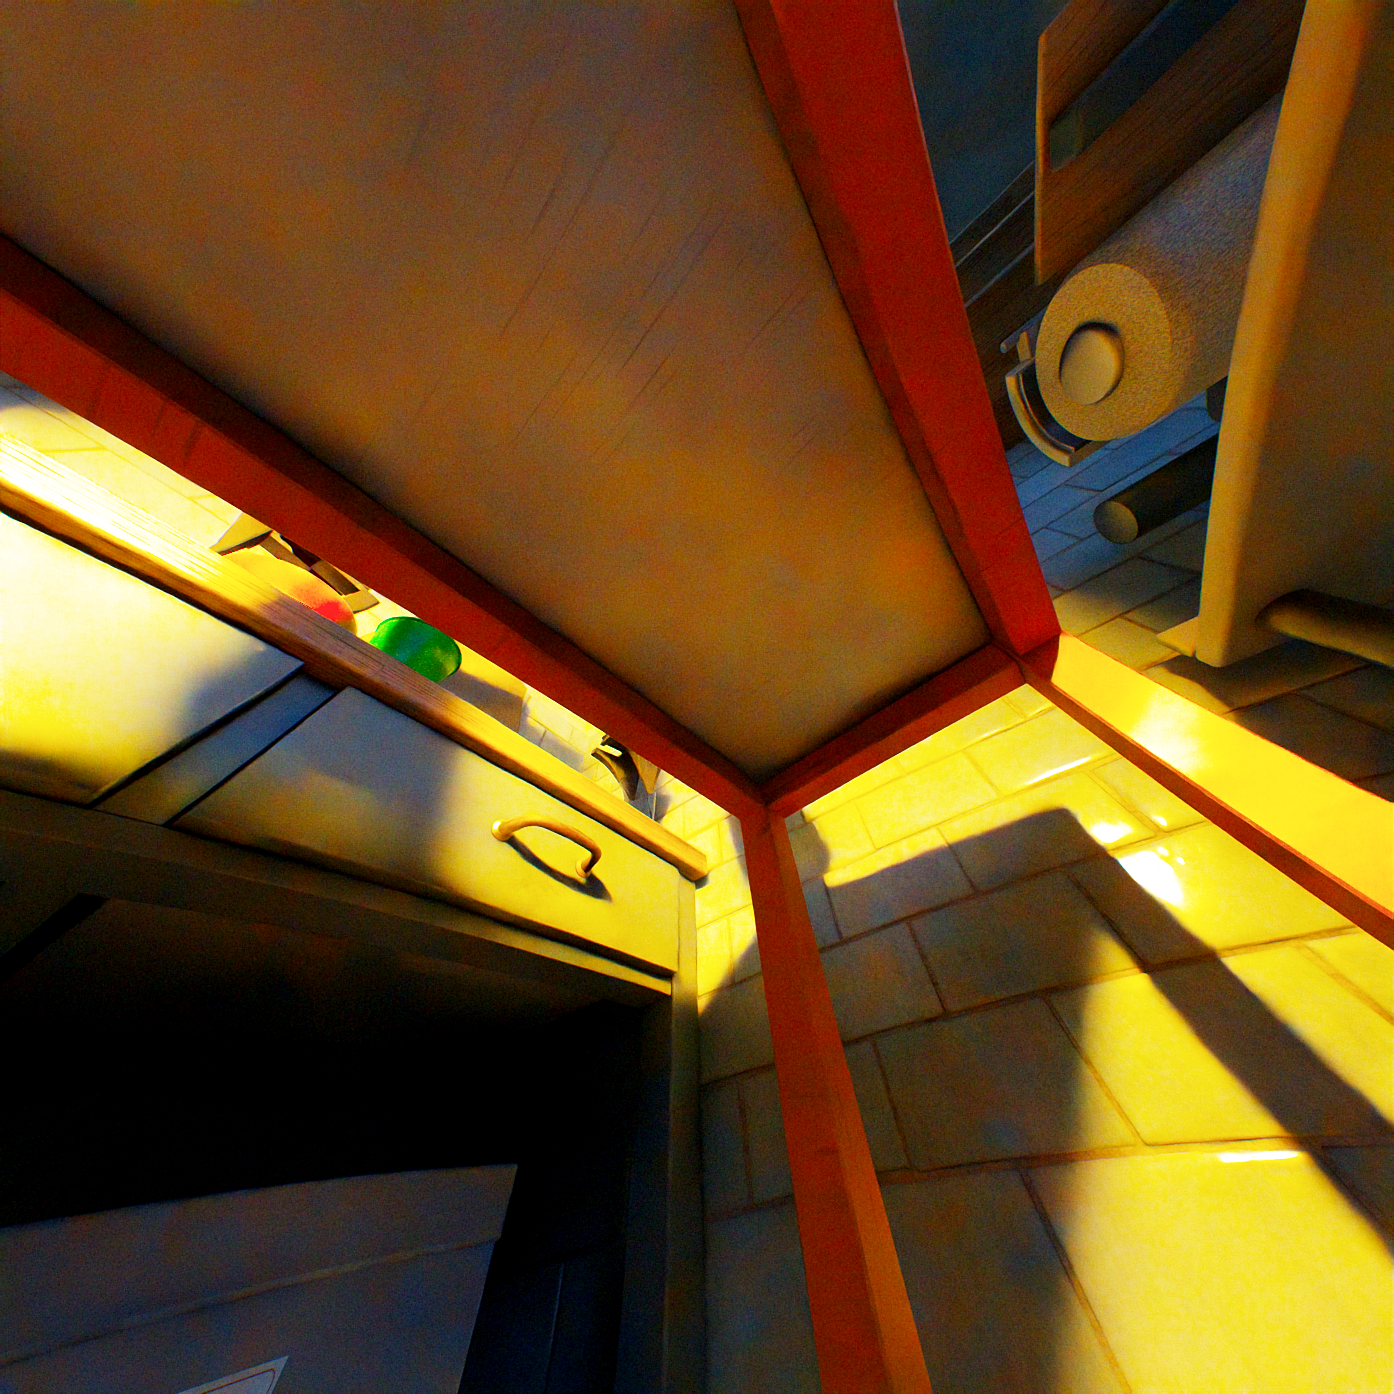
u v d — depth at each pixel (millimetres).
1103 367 392
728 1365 331
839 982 424
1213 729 211
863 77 143
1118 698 244
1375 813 172
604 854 475
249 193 167
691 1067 440
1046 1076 314
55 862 231
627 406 209
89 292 180
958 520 232
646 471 227
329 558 212
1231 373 257
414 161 164
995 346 739
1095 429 439
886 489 246
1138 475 611
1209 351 348
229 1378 245
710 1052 459
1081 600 534
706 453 225
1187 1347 245
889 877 457
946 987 373
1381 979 273
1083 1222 277
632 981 435
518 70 155
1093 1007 321
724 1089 430
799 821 574
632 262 181
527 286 183
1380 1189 243
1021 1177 297
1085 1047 312
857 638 310
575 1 150
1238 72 361
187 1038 430
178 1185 426
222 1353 246
